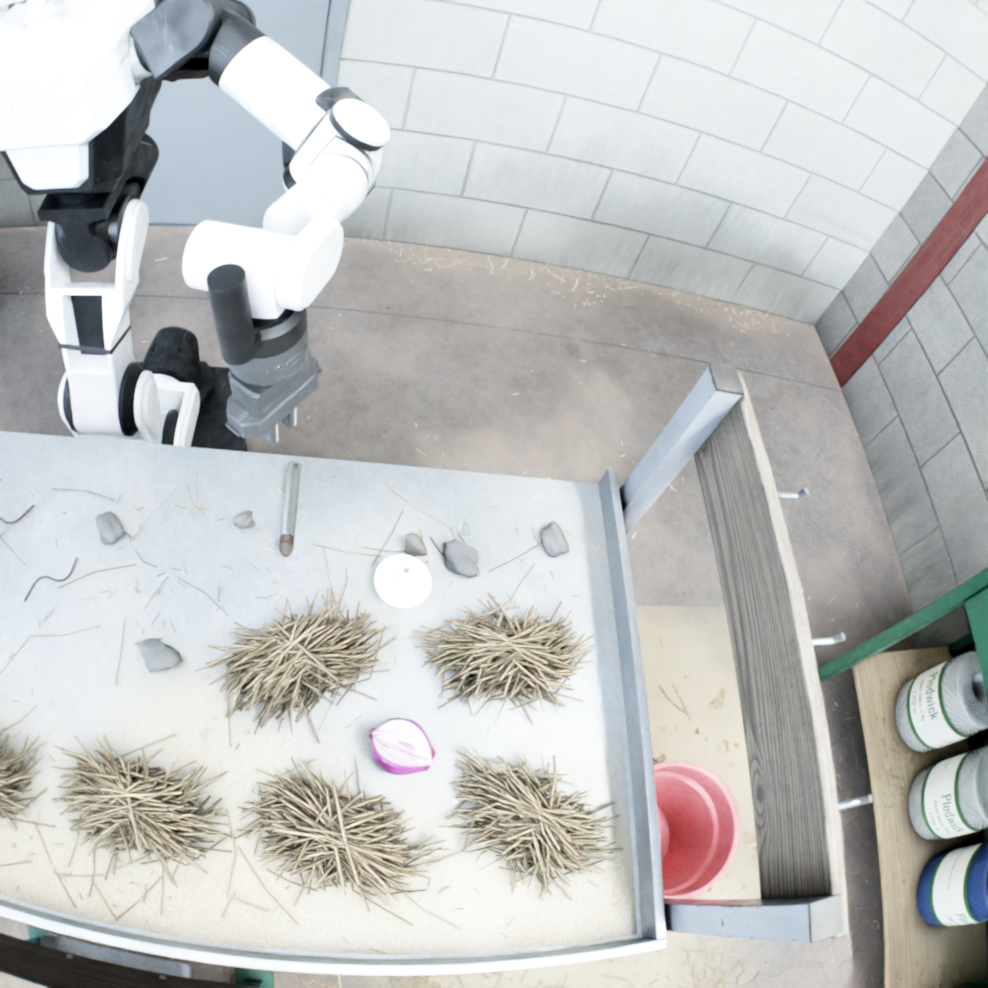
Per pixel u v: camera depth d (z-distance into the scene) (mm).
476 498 999
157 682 748
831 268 2553
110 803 613
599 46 1755
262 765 733
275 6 1559
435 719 818
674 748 1687
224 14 619
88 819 597
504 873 731
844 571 2147
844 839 1628
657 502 2095
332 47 1704
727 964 1378
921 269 2146
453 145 2083
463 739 812
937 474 2077
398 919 673
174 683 754
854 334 2579
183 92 1767
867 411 2492
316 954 626
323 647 778
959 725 1434
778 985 1356
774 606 685
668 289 2689
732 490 794
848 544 2216
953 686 1462
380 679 828
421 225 2381
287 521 884
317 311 2174
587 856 763
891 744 1621
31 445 856
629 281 2648
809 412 2525
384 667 837
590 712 868
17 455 841
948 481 2018
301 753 754
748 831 1597
